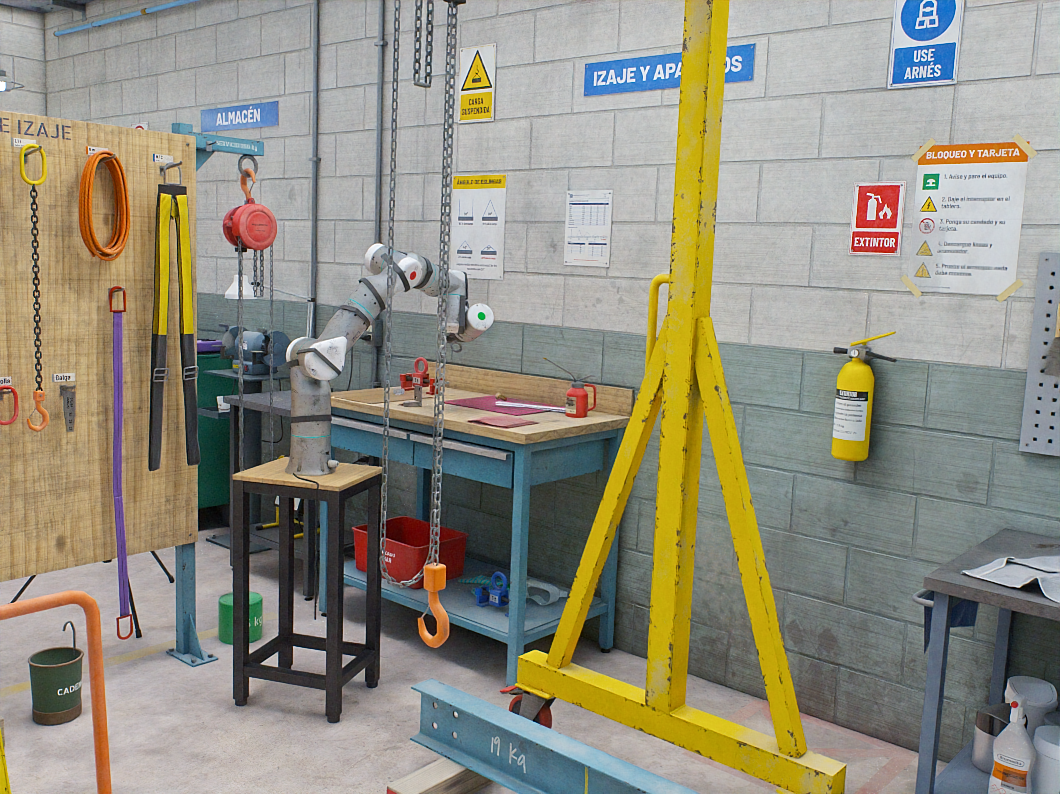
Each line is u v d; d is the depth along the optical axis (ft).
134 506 10.956
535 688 9.753
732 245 10.991
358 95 14.822
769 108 10.583
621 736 10.182
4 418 9.807
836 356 10.312
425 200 14.070
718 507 11.362
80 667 10.083
